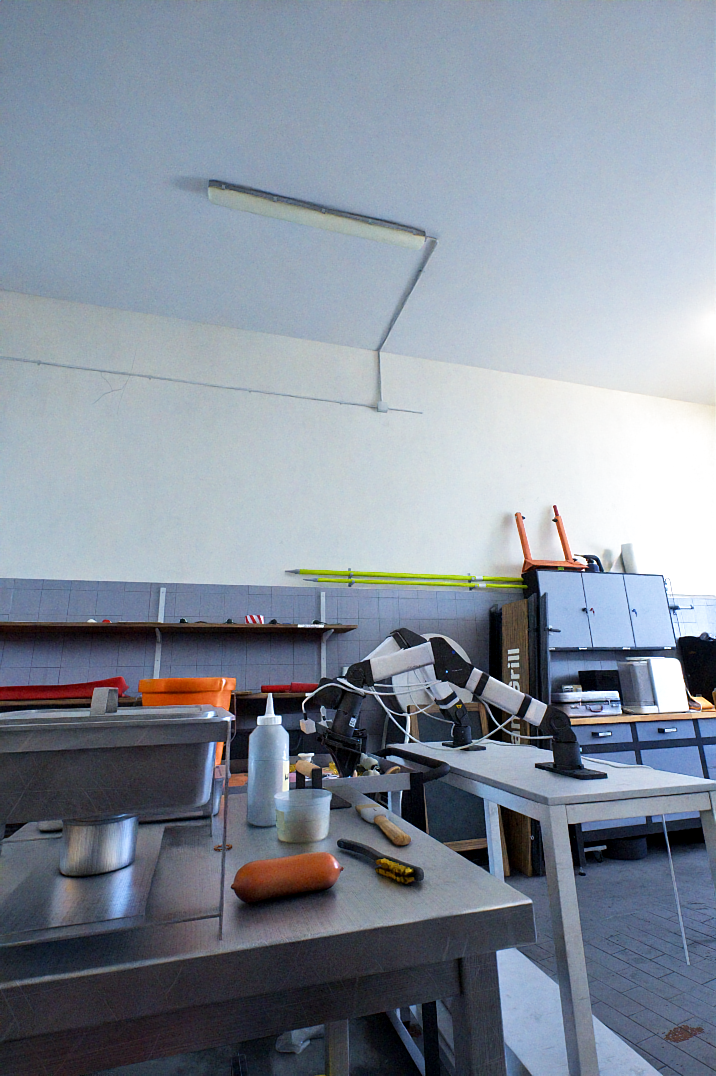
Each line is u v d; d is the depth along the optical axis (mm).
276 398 3876
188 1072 1210
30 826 871
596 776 1141
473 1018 509
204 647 3236
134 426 3511
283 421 3839
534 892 2704
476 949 499
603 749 3171
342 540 3706
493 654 3748
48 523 3189
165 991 424
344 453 3908
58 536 3184
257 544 3523
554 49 2259
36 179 2770
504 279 3539
